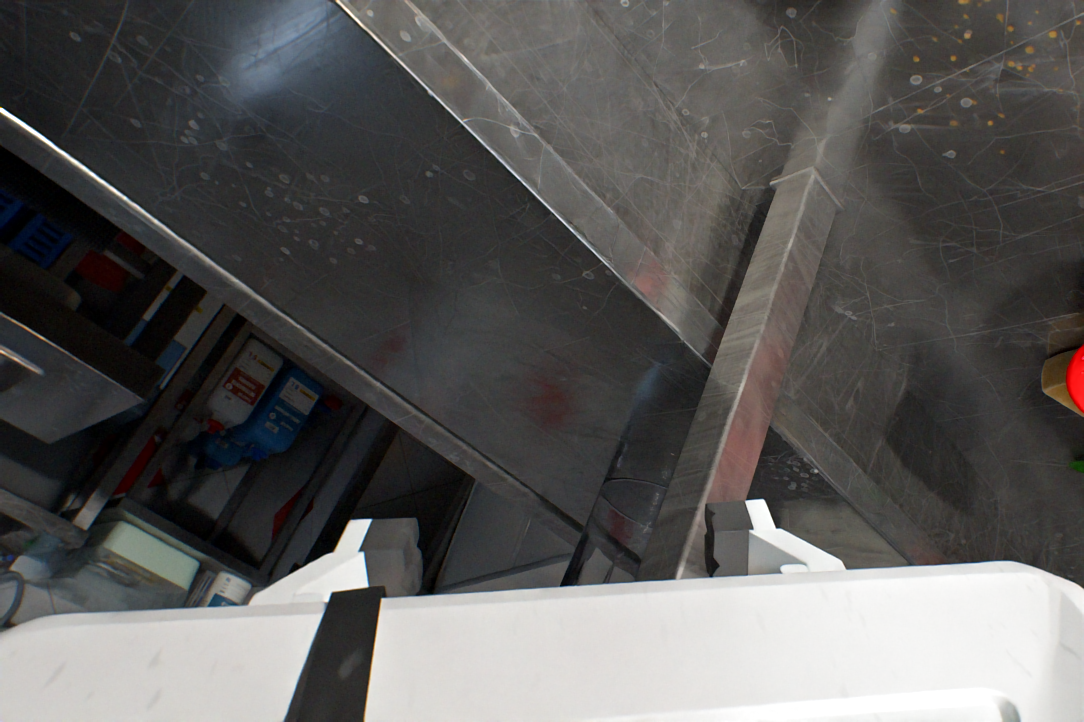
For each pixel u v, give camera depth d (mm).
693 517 440
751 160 569
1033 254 565
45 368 1391
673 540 439
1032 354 641
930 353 673
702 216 557
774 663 152
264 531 3038
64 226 1765
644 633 158
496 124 447
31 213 2806
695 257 547
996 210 545
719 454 458
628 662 151
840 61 493
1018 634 160
